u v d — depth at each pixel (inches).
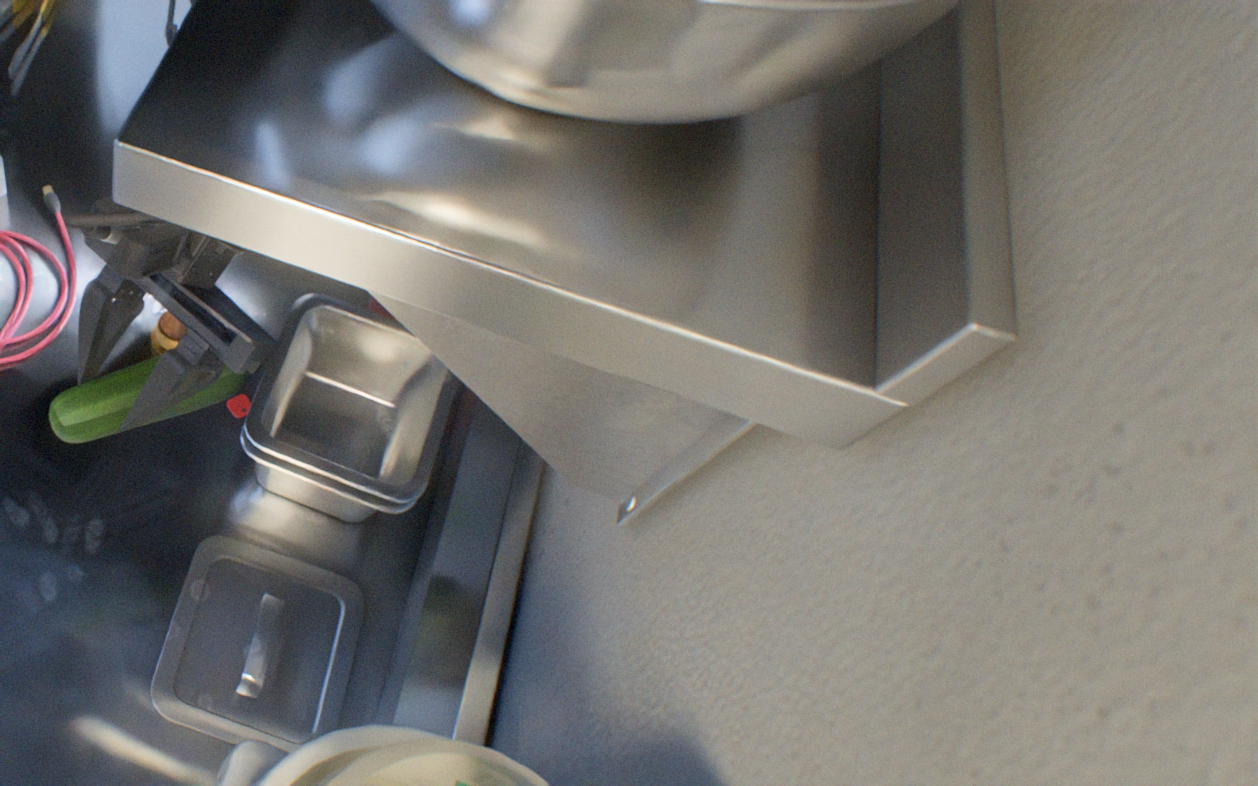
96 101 47.03
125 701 32.93
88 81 47.69
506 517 26.54
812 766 12.03
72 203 43.80
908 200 13.07
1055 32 12.66
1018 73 13.11
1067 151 11.62
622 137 14.34
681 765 15.00
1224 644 7.76
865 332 12.70
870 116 14.71
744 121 14.58
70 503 36.50
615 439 18.68
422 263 13.51
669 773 15.26
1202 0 10.44
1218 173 9.44
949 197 12.19
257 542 35.94
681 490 18.61
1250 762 7.26
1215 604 7.94
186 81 14.66
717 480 17.31
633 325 12.89
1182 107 10.17
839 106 14.80
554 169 13.98
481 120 14.43
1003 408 11.09
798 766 12.29
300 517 36.49
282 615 34.55
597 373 17.36
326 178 13.77
